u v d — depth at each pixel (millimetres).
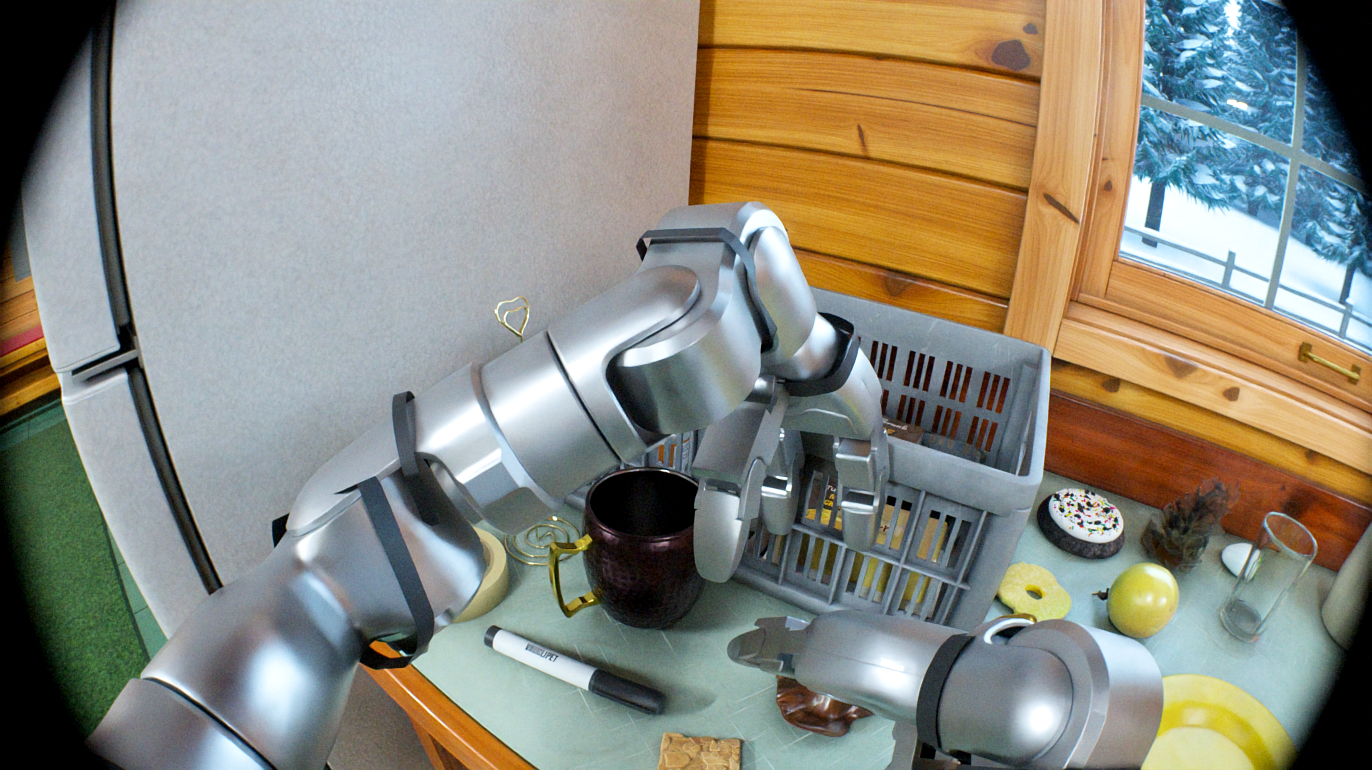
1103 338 585
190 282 317
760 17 693
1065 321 607
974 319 687
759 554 516
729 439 281
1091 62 486
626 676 404
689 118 743
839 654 223
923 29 593
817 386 288
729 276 226
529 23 492
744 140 773
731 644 328
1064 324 608
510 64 494
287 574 172
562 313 662
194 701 111
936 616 407
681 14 661
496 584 448
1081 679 134
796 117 721
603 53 583
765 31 697
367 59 377
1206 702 320
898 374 659
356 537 188
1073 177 546
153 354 303
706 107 783
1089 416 620
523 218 574
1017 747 136
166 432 323
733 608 472
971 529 372
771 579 471
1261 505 504
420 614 192
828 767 339
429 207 479
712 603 477
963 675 170
